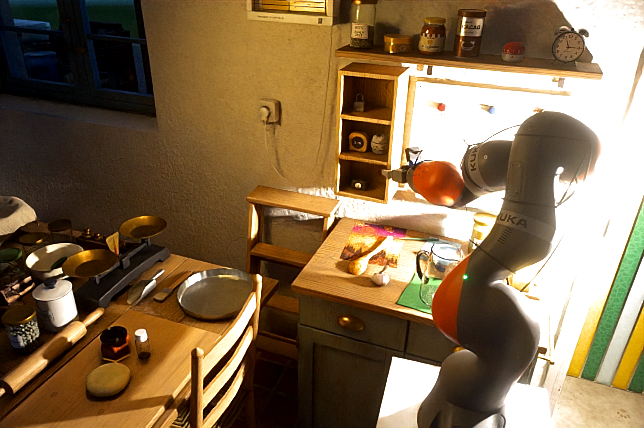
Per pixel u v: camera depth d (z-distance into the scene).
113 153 2.453
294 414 2.265
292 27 1.853
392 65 1.781
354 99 1.872
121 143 2.405
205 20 1.968
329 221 2.037
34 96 2.768
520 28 1.587
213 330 1.620
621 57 1.526
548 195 1.070
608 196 1.695
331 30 1.766
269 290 1.817
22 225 2.006
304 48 1.870
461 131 1.779
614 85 1.565
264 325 2.597
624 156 1.624
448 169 1.397
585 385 2.457
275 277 2.421
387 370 1.715
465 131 1.774
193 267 1.935
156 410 1.313
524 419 1.336
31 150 2.654
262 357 2.578
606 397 2.393
